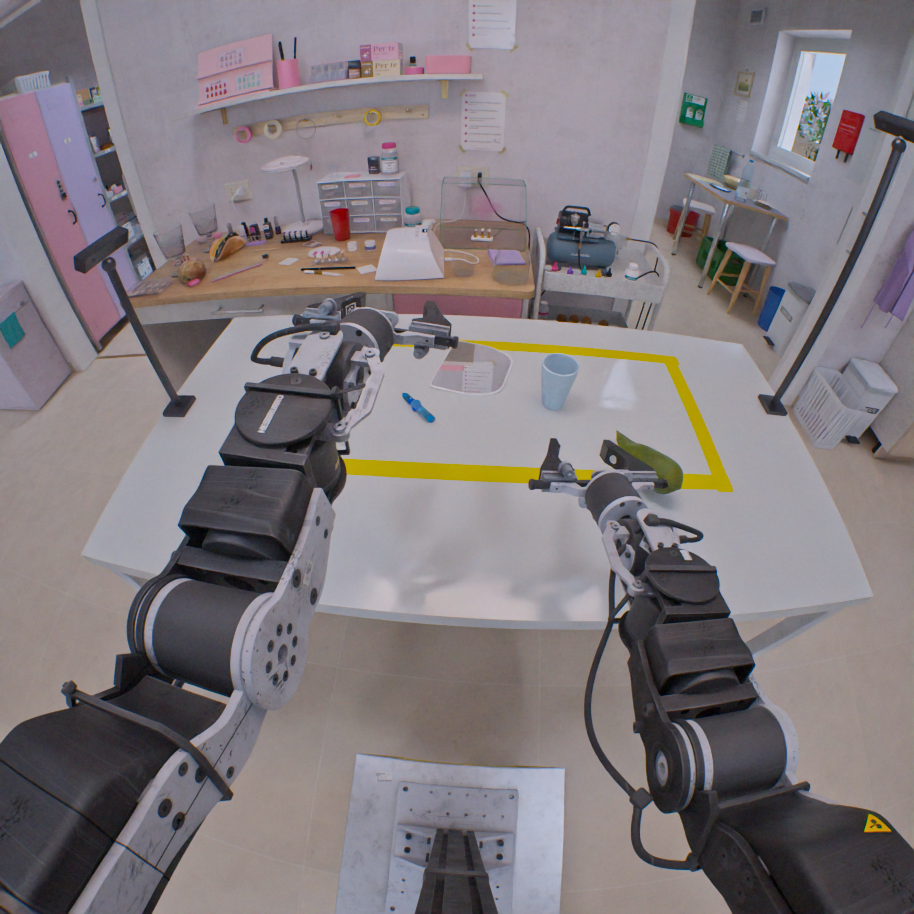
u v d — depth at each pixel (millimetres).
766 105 2165
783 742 167
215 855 715
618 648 1162
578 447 729
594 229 1175
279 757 935
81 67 1590
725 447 733
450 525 624
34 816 58
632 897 668
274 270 1174
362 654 1156
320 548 231
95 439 1730
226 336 979
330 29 922
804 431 1801
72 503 1464
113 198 2092
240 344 950
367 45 894
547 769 589
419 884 451
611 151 1195
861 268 1270
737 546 589
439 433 749
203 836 745
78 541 1341
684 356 930
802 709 953
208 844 733
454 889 241
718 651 230
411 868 470
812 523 610
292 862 739
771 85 2025
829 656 1054
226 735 138
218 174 1308
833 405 1570
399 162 1298
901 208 1014
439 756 966
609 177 1269
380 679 1108
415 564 581
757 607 518
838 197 1691
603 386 843
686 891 654
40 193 1453
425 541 605
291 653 192
